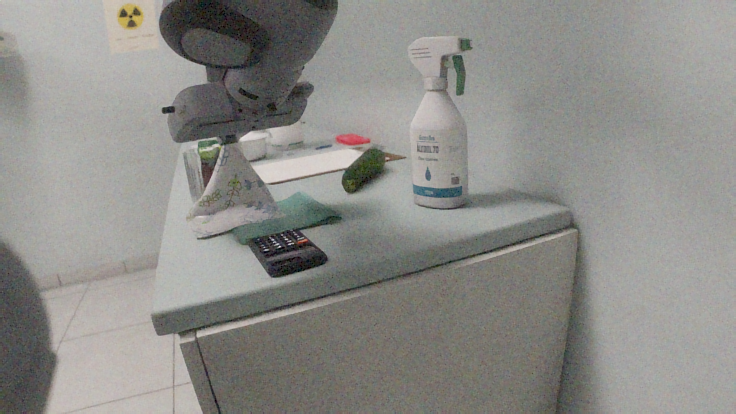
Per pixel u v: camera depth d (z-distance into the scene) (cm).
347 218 63.1
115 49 228.8
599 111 53.0
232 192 67.5
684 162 43.2
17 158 220.6
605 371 59.5
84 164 237.9
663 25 41.8
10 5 200.5
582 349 63.6
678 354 47.4
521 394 64.2
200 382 42.3
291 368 46.1
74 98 226.2
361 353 49.3
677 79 41.9
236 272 47.9
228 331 42.0
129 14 226.7
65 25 214.0
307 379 47.3
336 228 59.4
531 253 56.4
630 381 55.1
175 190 90.0
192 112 50.4
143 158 252.3
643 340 52.3
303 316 45.0
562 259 59.4
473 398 59.6
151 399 148.1
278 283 44.8
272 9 39.2
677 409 48.3
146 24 232.2
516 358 61.1
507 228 55.4
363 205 68.5
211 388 43.7
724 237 40.3
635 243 51.5
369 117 126.4
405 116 105.2
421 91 95.5
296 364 46.2
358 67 126.7
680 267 45.8
